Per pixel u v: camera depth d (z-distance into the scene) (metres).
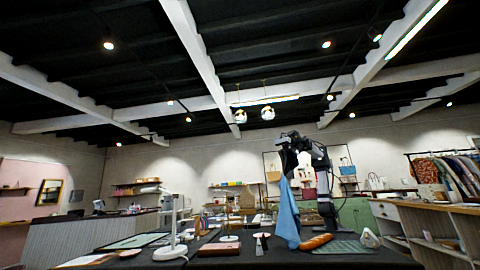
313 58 2.466
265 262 0.593
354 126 4.955
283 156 0.843
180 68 2.611
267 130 5.323
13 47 2.129
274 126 5.005
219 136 5.512
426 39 2.449
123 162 5.784
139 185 5.464
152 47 2.213
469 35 2.459
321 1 1.774
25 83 2.365
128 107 3.577
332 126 5.051
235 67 2.615
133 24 1.913
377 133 4.808
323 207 0.941
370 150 4.712
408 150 4.576
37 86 2.445
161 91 3.079
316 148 1.030
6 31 1.941
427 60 2.874
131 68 2.403
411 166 2.778
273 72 2.834
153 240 0.971
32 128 3.799
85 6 1.467
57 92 2.662
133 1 1.608
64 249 2.954
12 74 2.229
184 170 5.373
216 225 1.356
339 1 1.740
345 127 4.986
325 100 3.758
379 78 2.928
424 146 4.550
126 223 2.913
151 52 2.287
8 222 3.666
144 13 1.809
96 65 2.445
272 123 5.026
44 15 1.717
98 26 1.917
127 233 2.864
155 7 1.759
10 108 3.372
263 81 2.970
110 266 0.676
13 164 3.806
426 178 2.679
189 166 5.384
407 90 3.554
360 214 3.963
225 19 1.911
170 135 5.396
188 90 3.002
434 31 2.287
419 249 2.023
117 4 1.626
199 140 5.580
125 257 0.736
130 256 0.741
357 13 1.983
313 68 2.742
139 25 1.927
